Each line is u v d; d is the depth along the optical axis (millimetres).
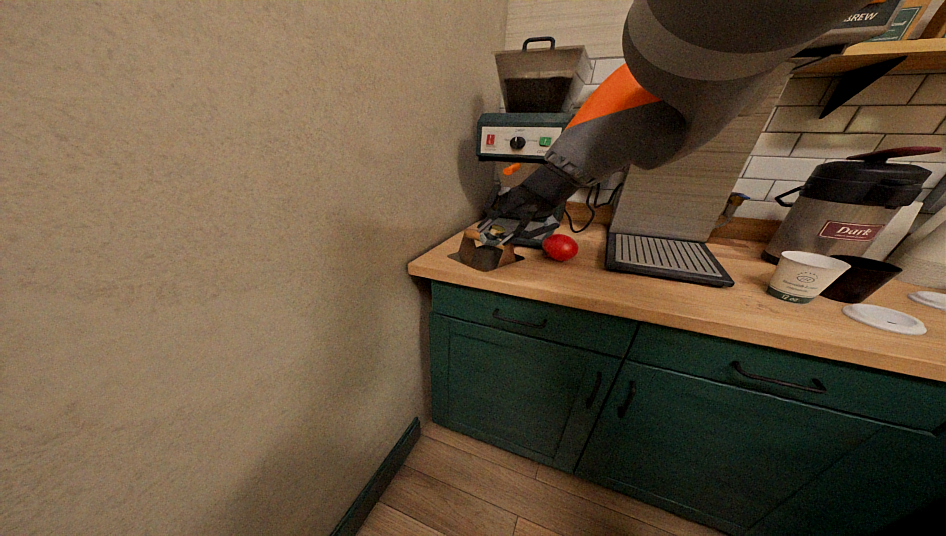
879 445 559
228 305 401
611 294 632
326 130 468
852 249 697
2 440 259
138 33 270
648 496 862
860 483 608
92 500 324
